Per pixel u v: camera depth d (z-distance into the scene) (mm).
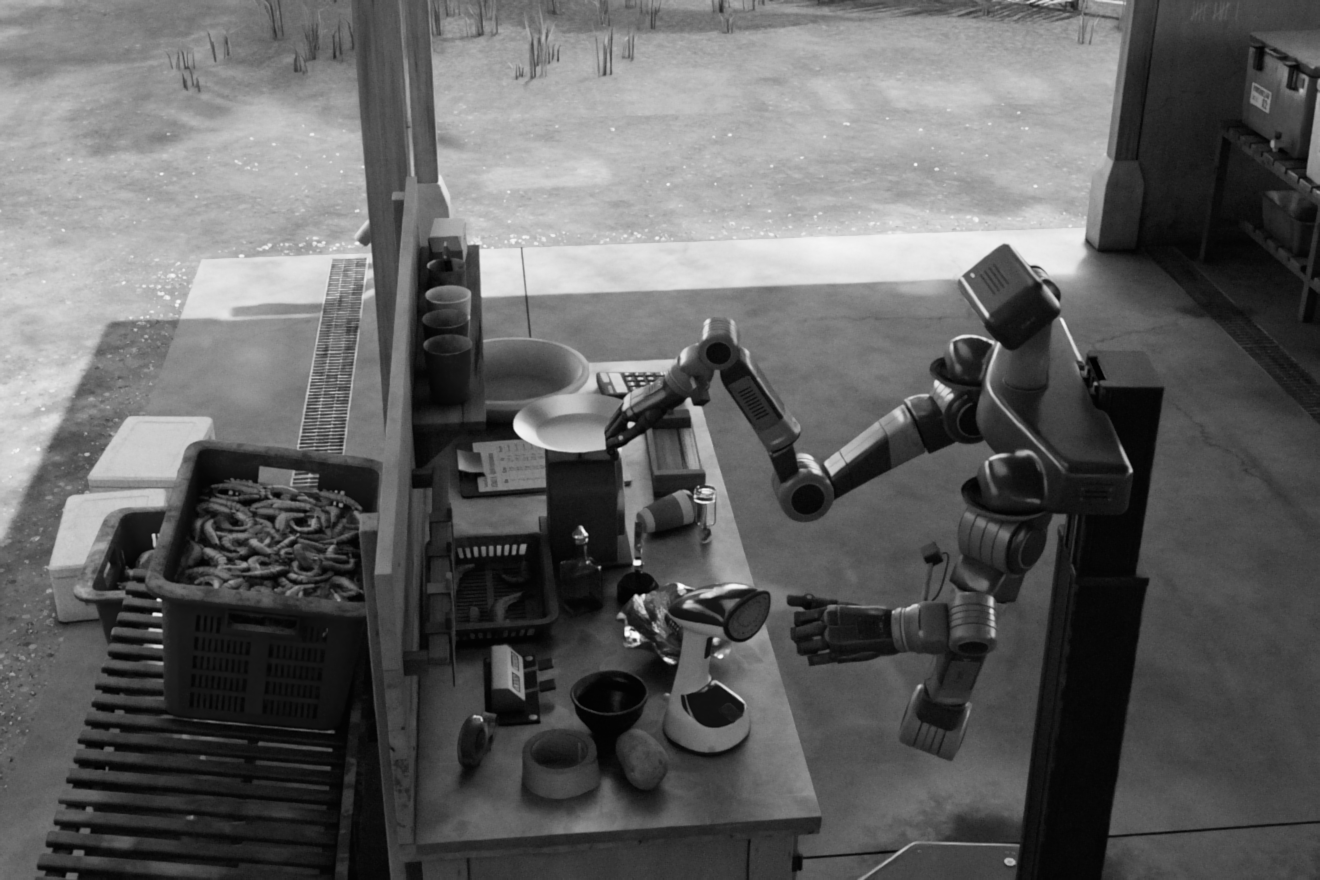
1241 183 6750
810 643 2296
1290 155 6056
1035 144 8039
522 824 2432
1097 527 2592
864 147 7997
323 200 7324
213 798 3368
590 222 7079
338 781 3178
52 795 3774
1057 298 2461
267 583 3259
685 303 6300
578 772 2471
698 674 2579
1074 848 2856
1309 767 3863
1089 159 7836
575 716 2661
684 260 6691
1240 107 6603
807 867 3566
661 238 6911
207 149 7966
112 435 5334
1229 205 6788
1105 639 2666
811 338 6014
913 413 2777
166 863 2897
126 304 6290
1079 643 2673
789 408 5513
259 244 6848
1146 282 6486
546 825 2430
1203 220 6806
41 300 6324
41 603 4474
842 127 8283
